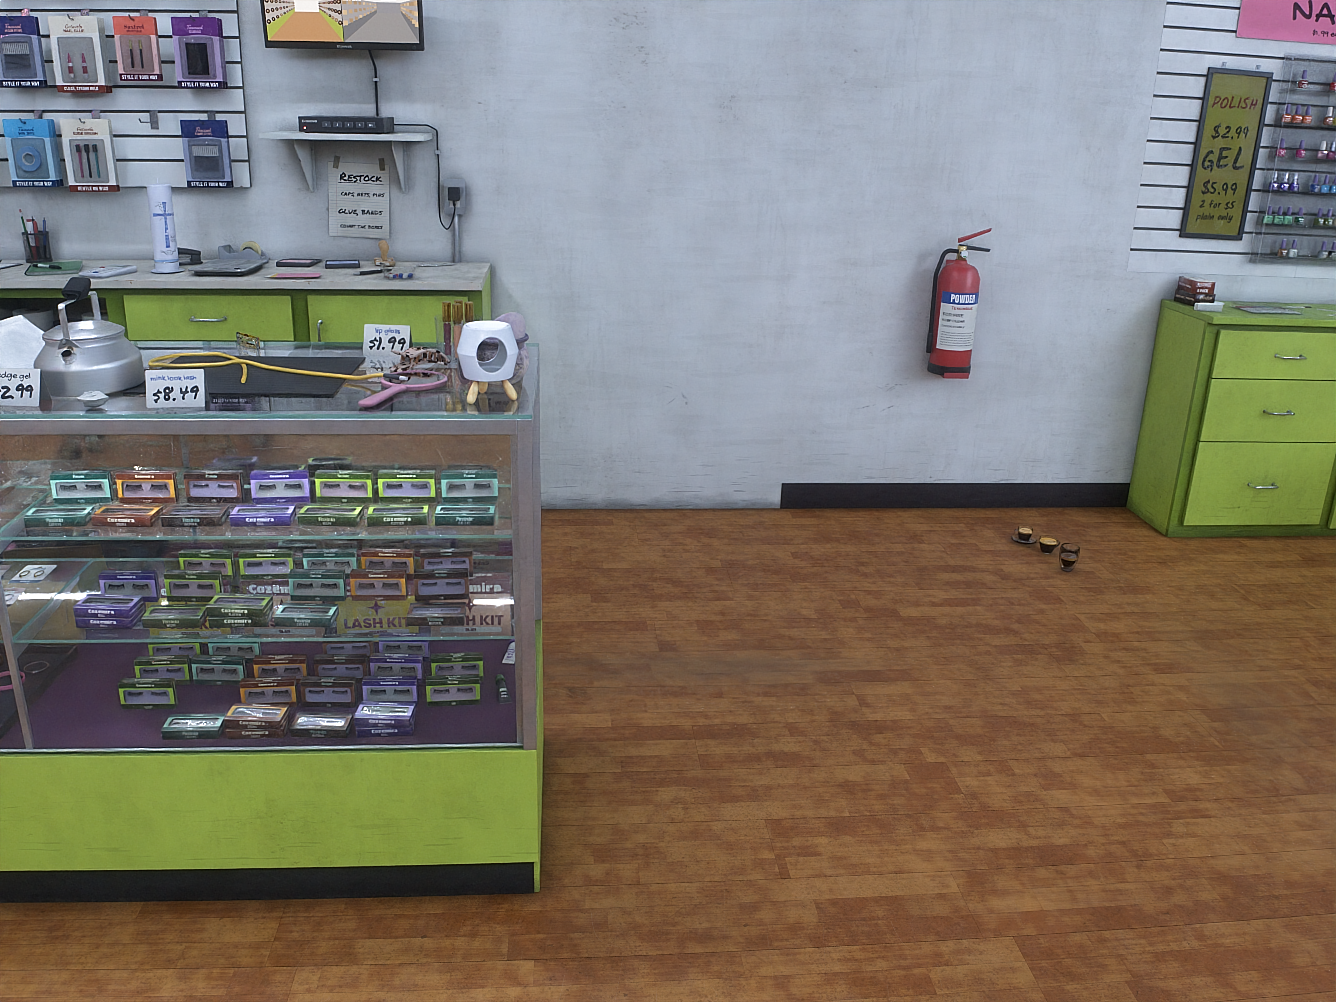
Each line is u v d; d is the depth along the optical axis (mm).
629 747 2563
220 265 3363
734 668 2941
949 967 1918
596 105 3584
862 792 2419
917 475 4137
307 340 3349
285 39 3311
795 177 3722
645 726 2653
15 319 1980
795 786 2434
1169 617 3317
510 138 3594
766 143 3675
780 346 3918
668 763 2506
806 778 2464
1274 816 2359
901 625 3217
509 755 1948
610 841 2231
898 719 2716
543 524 3898
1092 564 3699
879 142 3707
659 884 2110
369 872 2024
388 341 2106
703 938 1974
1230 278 3986
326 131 3310
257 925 1960
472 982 1853
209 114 3456
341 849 1984
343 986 1832
